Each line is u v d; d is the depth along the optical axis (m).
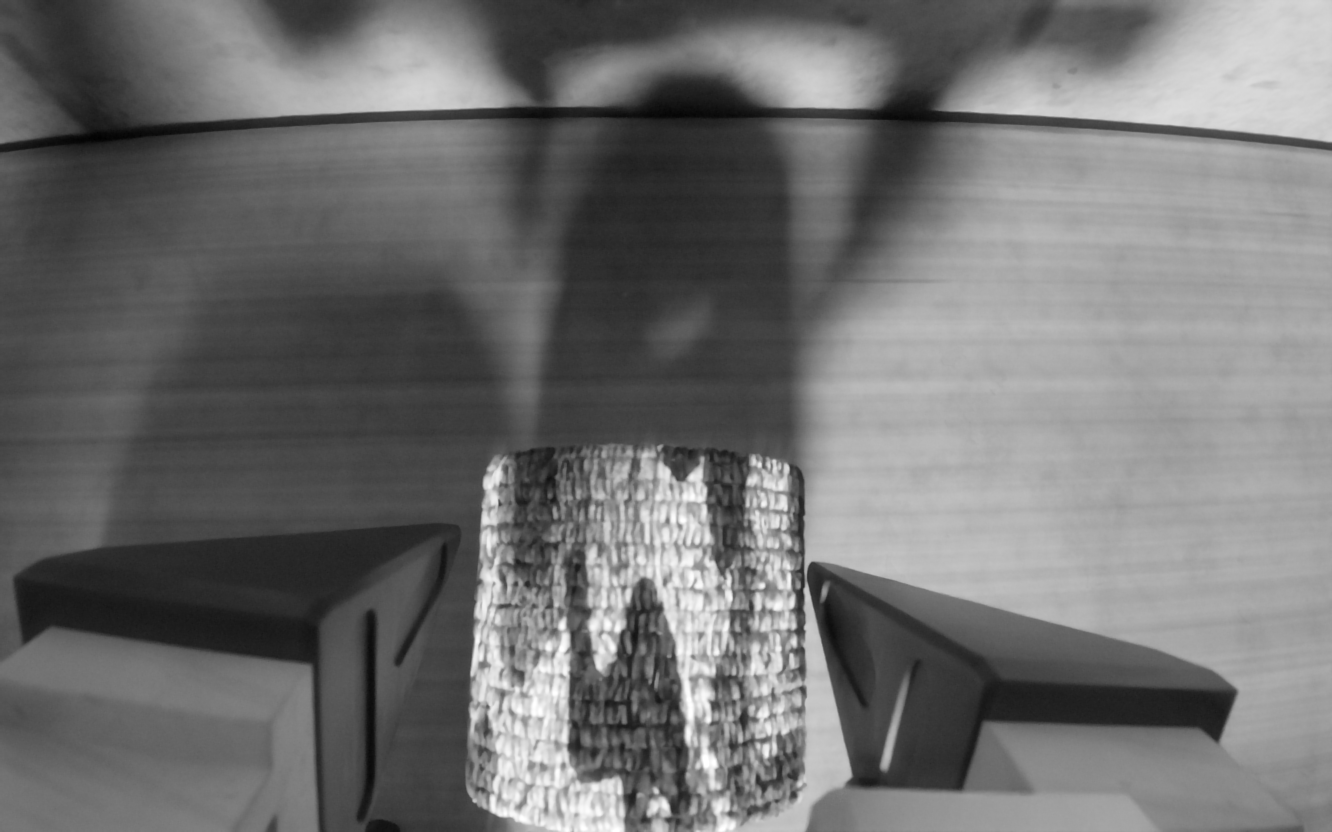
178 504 0.148
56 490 0.147
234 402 0.152
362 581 0.072
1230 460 0.160
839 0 0.139
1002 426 0.159
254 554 0.075
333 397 0.153
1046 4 0.139
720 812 0.097
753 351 0.159
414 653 0.095
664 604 0.098
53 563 0.059
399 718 0.090
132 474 0.148
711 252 0.162
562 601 0.099
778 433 0.156
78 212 0.158
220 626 0.058
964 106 0.173
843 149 0.168
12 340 0.152
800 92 0.168
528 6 0.139
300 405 0.153
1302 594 0.155
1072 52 0.153
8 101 0.149
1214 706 0.066
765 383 0.158
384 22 0.140
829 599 0.113
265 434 0.151
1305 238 0.171
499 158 0.164
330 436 0.152
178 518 0.147
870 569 0.152
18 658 0.052
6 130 0.159
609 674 0.097
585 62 0.155
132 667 0.054
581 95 0.167
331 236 0.159
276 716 0.052
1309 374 0.165
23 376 0.151
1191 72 0.157
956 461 0.157
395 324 0.156
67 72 0.143
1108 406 0.161
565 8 0.140
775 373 0.158
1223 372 0.163
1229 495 0.158
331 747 0.065
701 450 0.103
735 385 0.157
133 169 0.160
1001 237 0.166
